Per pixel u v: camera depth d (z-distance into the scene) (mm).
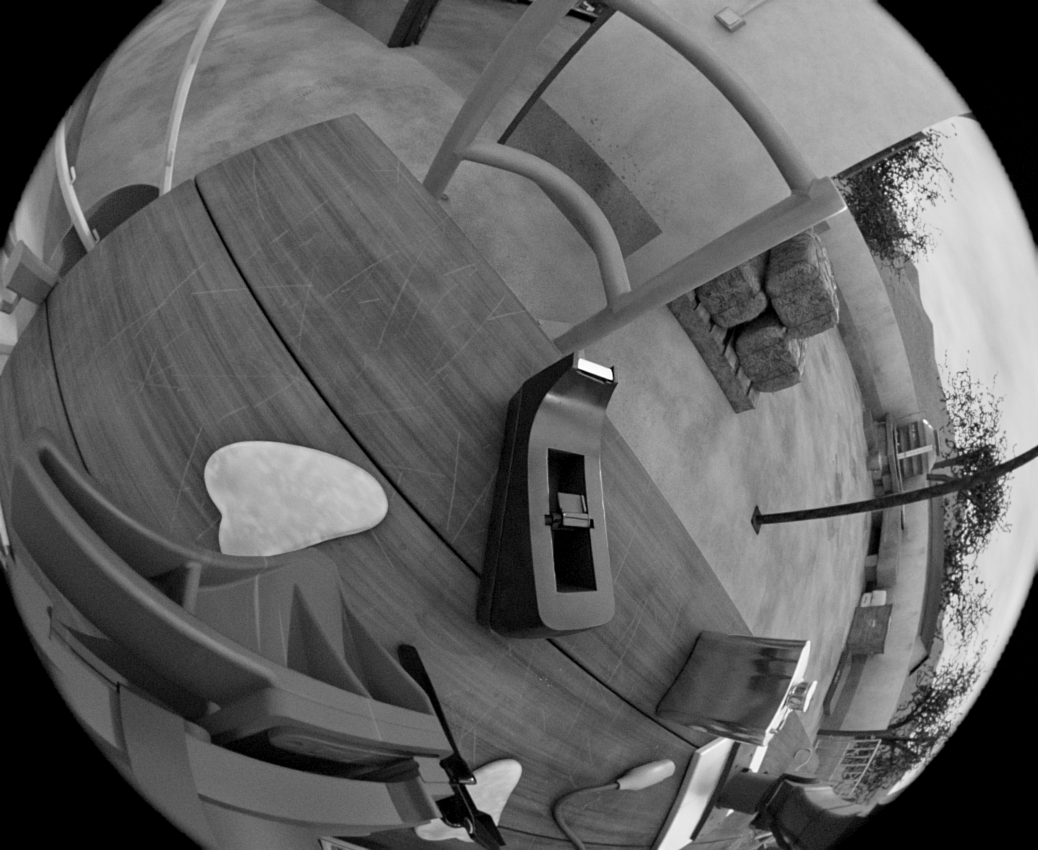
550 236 1542
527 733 184
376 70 1312
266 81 993
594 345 1504
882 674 2209
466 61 1664
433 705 121
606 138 1247
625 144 1219
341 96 1181
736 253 720
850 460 3502
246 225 172
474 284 244
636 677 234
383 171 228
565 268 1534
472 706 175
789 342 1627
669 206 1289
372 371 198
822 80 553
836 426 3295
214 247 160
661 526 277
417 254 228
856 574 3234
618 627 237
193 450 140
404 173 237
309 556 109
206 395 148
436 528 196
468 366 228
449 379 220
